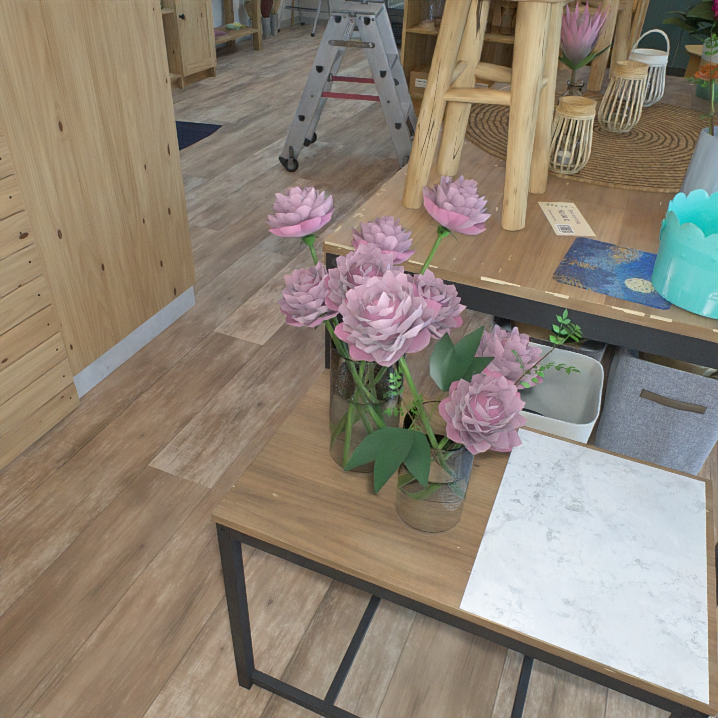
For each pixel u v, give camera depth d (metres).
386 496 0.979
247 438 1.787
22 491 1.607
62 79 1.536
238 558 1.009
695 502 0.989
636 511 0.970
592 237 1.136
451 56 1.070
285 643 1.310
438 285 0.817
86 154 1.665
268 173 3.411
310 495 0.975
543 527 0.940
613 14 1.885
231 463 1.709
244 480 0.995
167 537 1.510
